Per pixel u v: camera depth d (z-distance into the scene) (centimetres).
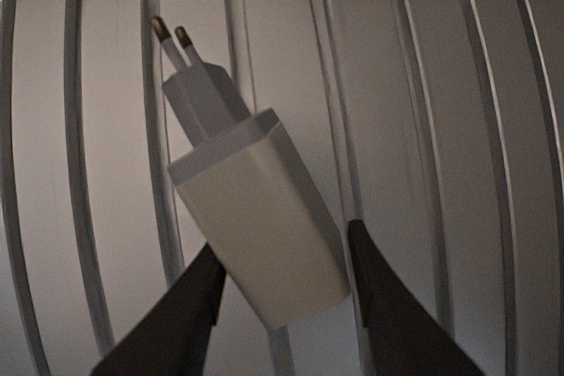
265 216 9.0
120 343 6.5
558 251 18.9
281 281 9.5
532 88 18.8
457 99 18.2
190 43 10.8
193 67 8.8
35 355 16.0
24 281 16.5
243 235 9.2
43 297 15.9
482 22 18.5
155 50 17.8
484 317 18.3
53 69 16.0
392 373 6.5
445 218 18.1
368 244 10.5
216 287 9.0
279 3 17.3
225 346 16.9
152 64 17.8
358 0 17.7
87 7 16.2
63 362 15.9
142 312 16.5
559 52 19.1
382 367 7.2
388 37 17.9
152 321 7.1
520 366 18.6
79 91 17.3
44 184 16.0
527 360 18.6
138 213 16.5
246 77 18.3
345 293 9.7
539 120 18.8
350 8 17.7
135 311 16.4
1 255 15.6
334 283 9.6
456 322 18.1
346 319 17.5
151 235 16.6
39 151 16.0
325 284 9.5
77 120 17.3
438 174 18.2
